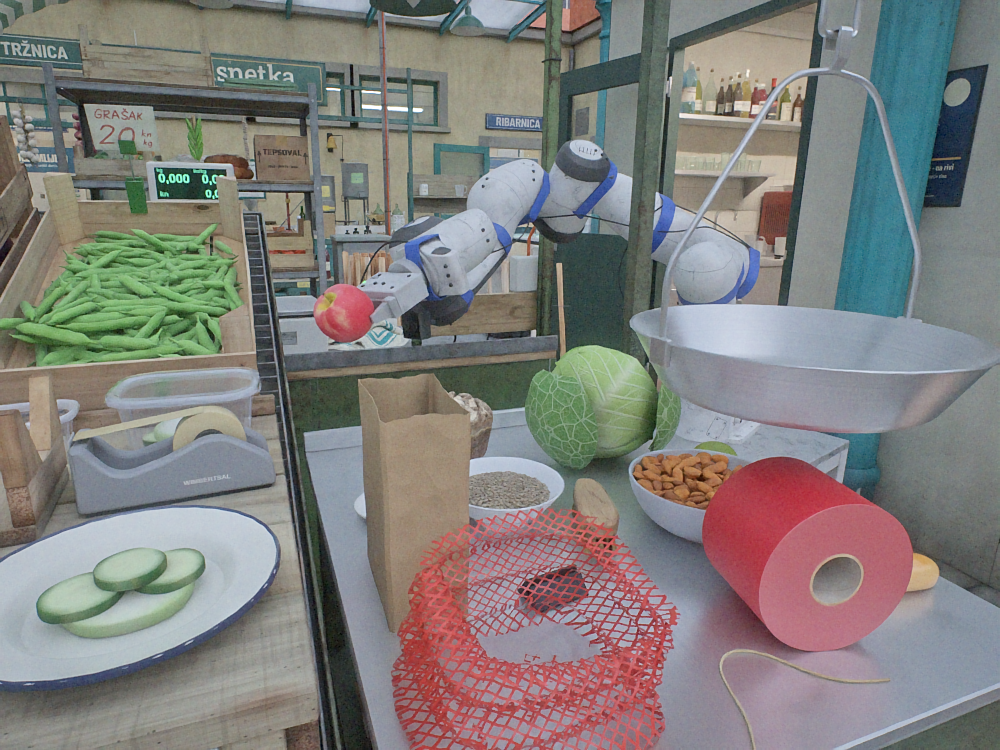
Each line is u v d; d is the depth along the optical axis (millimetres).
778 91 510
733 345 718
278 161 2869
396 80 9147
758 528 531
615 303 3849
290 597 396
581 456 855
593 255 3958
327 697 520
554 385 851
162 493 508
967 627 573
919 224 2198
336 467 904
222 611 352
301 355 1387
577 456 859
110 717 303
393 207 9502
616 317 3857
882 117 557
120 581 366
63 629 359
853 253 2187
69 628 353
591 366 869
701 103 4055
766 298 4005
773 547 507
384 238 3055
